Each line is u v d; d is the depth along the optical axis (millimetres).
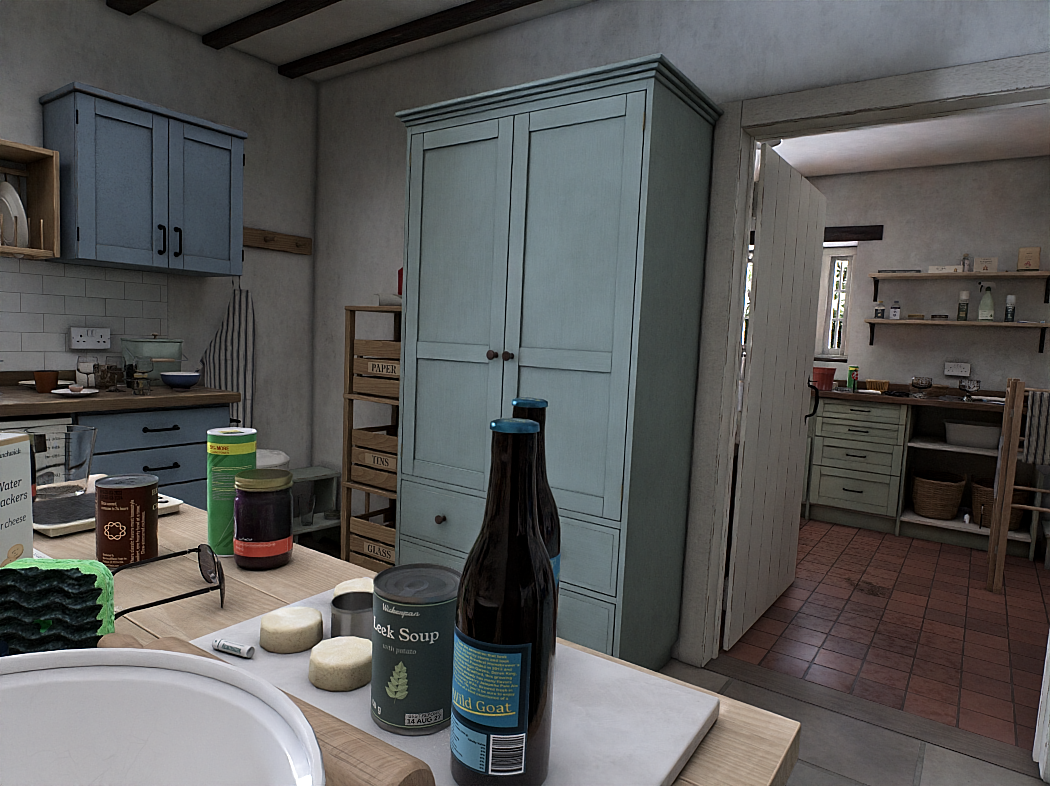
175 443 2520
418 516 2550
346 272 3504
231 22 2887
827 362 5051
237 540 887
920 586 3401
